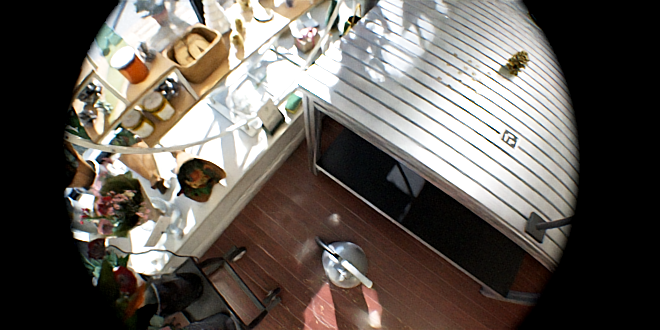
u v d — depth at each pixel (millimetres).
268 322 1124
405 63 654
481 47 692
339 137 1233
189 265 815
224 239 1266
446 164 547
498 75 652
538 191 526
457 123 587
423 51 673
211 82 768
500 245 1044
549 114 610
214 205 1004
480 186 539
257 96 1204
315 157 1100
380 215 1325
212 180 996
